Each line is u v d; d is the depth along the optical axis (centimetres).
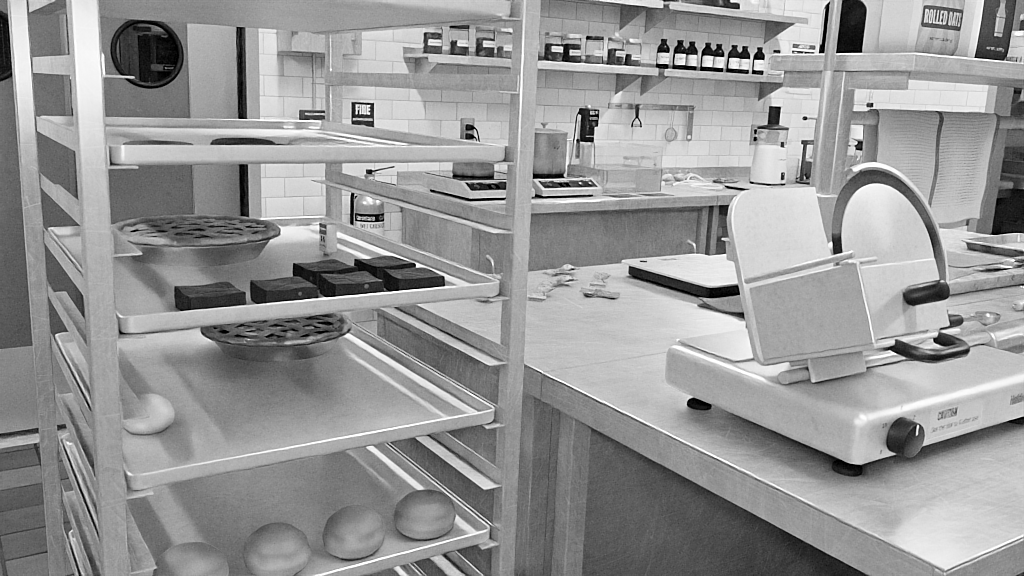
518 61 109.6
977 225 476.7
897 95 509.1
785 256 115.3
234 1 100.9
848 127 160.3
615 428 122.0
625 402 124.0
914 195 132.3
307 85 352.8
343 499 133.1
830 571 194.4
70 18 82.4
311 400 124.0
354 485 137.9
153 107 331.2
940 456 109.5
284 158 96.8
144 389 125.6
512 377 117.9
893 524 91.2
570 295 187.9
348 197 371.5
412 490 137.0
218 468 99.8
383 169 368.4
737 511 173.1
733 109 480.6
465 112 393.2
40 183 138.3
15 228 314.7
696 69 459.9
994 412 112.0
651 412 120.5
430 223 361.7
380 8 101.9
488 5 106.4
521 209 113.3
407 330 176.9
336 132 155.6
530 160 112.6
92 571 124.1
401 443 183.5
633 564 160.1
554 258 358.2
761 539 178.9
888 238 127.1
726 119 479.3
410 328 172.5
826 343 101.2
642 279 207.4
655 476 158.7
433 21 118.7
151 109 330.9
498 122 403.2
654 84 434.7
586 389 128.7
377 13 109.3
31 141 136.6
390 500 133.4
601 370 137.8
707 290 189.3
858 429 98.0
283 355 139.5
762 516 101.0
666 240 392.2
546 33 389.9
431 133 386.3
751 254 112.1
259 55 340.5
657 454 115.2
